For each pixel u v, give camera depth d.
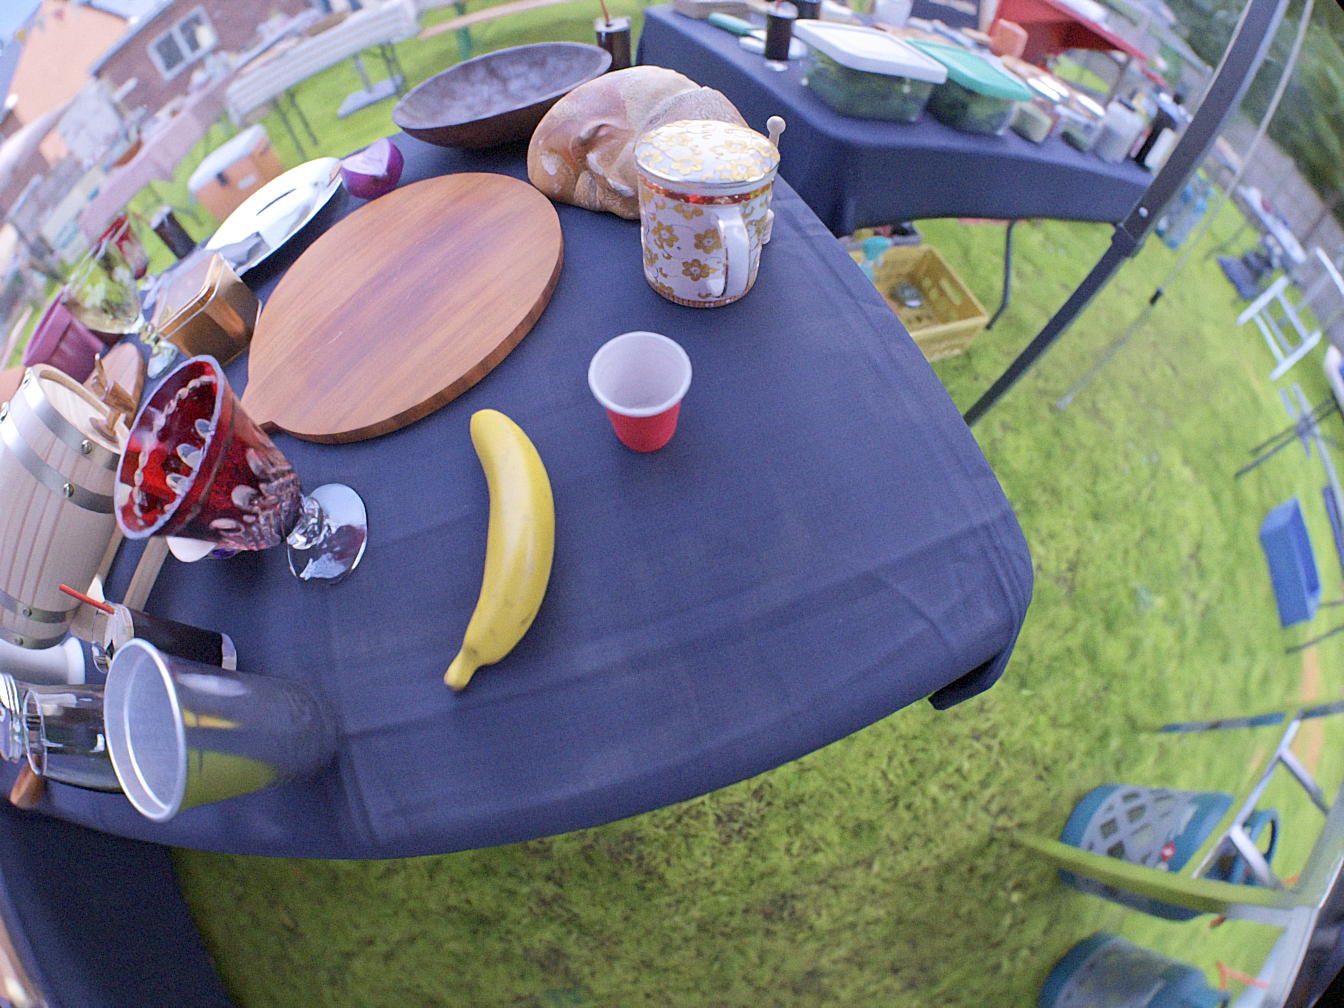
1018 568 0.243
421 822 0.201
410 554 0.259
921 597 0.241
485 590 0.219
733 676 0.231
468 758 0.216
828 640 0.236
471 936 0.683
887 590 0.244
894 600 0.242
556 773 0.214
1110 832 0.546
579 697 0.229
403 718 0.223
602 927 0.708
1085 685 0.829
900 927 0.660
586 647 0.238
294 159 1.953
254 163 1.608
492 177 0.372
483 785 0.211
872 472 0.270
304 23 2.773
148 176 1.204
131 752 0.104
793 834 0.778
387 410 0.277
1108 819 0.576
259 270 0.381
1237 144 1.974
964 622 0.234
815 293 0.324
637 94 0.293
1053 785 0.738
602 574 0.253
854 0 3.225
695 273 0.285
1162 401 1.145
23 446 0.112
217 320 0.289
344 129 1.978
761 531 0.259
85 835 0.325
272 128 2.315
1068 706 0.817
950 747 0.824
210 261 0.276
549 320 0.319
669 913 0.714
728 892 0.720
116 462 0.192
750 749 0.217
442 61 2.336
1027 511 1.012
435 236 0.342
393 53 1.645
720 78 0.571
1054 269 1.365
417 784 0.209
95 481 0.173
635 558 0.256
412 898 0.713
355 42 1.290
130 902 0.336
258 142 1.600
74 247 2.216
